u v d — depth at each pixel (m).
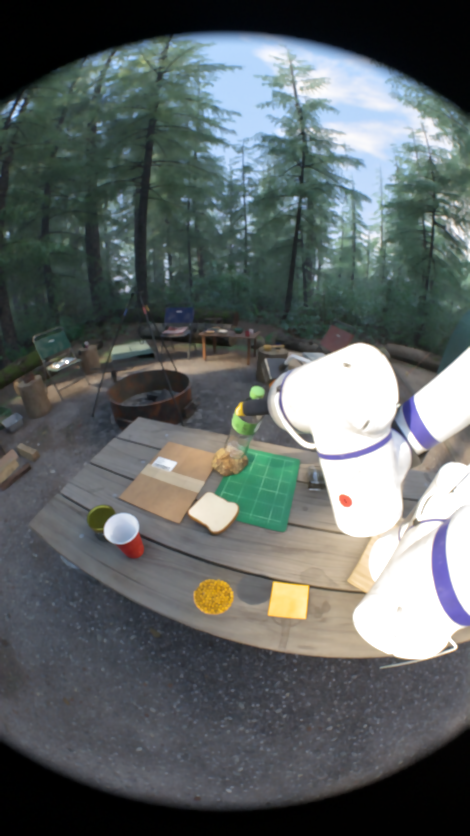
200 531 0.571
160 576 0.460
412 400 0.285
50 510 0.580
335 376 0.214
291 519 0.597
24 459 1.786
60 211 4.522
